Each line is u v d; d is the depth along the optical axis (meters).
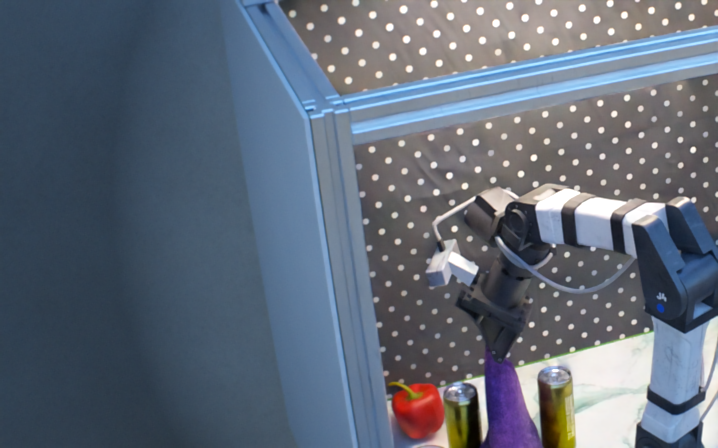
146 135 2.064
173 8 2.004
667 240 1.663
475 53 2.042
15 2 1.897
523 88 1.412
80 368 2.167
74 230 2.073
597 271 2.289
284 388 2.094
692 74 1.487
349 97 1.368
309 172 1.360
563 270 2.261
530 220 1.810
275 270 1.844
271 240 1.812
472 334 2.238
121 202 2.089
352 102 1.367
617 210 1.711
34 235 2.047
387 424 1.507
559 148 2.166
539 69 1.417
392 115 1.373
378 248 2.106
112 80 2.007
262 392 2.327
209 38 2.047
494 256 2.196
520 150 2.139
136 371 2.212
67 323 2.127
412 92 1.374
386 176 2.063
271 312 2.021
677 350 1.721
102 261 2.113
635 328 2.369
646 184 2.259
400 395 2.133
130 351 2.193
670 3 2.142
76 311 2.126
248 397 2.320
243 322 2.260
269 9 1.630
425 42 2.002
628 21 2.125
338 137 1.349
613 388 2.239
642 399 2.209
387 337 2.175
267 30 1.561
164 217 2.129
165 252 2.153
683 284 1.658
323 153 1.349
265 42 1.527
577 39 2.102
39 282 2.080
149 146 2.073
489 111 1.405
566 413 2.045
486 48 2.046
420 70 2.017
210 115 2.096
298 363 1.826
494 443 1.959
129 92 2.026
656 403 1.781
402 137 2.048
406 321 2.178
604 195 2.235
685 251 1.719
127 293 2.152
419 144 2.064
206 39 2.045
